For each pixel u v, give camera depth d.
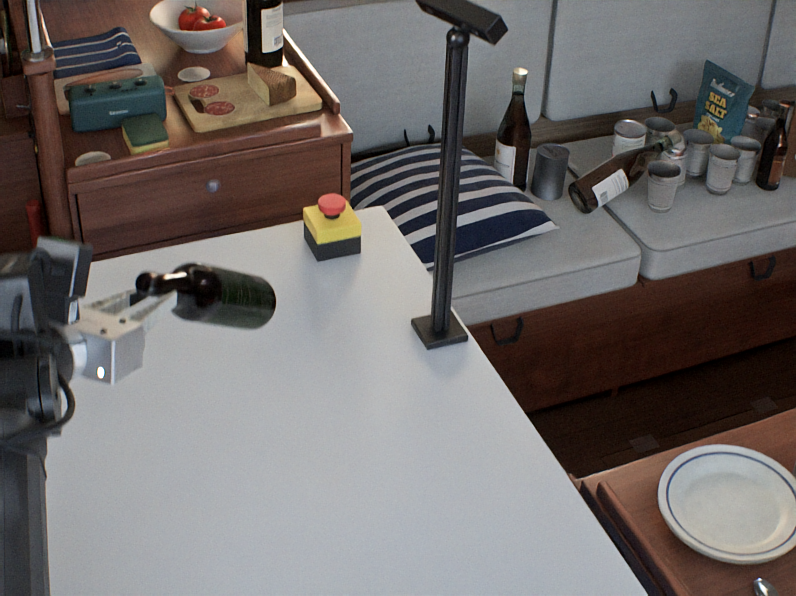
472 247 2.303
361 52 2.448
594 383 2.636
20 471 0.707
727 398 2.725
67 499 1.278
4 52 2.152
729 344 2.759
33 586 0.643
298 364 1.484
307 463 1.342
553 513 1.289
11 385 0.751
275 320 1.555
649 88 2.822
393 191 2.344
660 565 1.364
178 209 1.931
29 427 0.733
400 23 2.446
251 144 1.898
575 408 2.686
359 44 2.435
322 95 2.042
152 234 1.940
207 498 1.291
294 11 2.352
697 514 1.450
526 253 2.391
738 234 2.502
